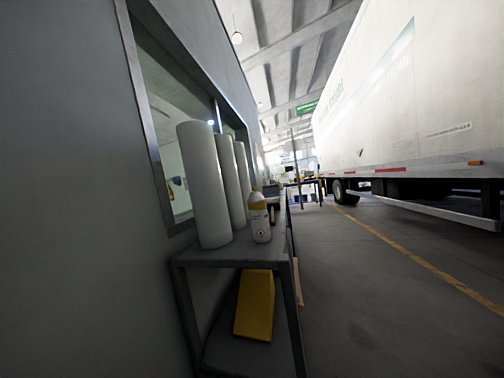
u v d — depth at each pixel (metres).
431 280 1.169
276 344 0.489
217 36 1.247
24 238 0.219
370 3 1.676
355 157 2.549
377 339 0.843
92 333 0.273
